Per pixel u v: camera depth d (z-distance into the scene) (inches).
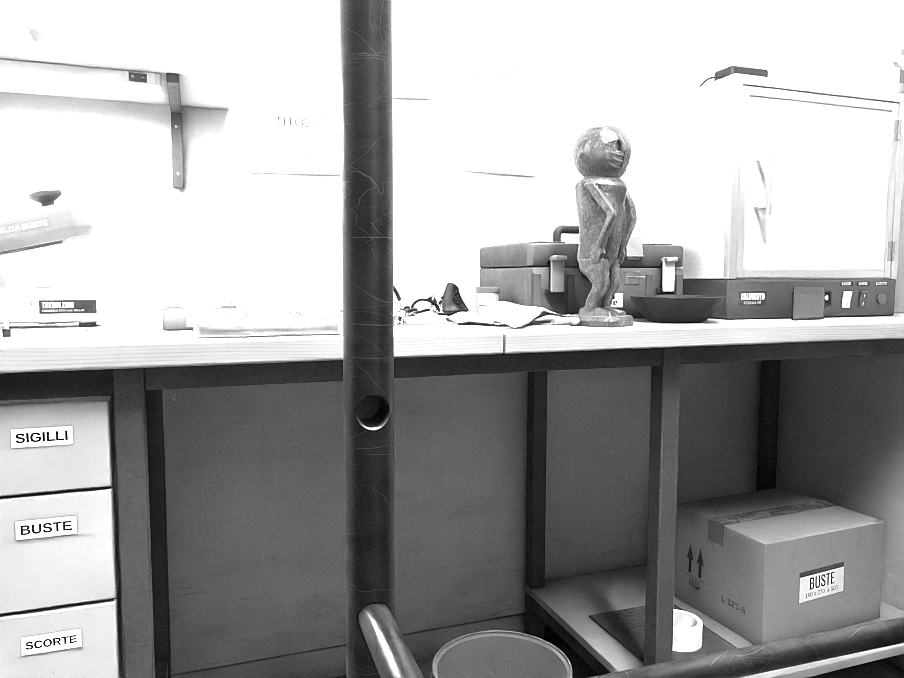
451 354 43.79
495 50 70.03
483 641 58.40
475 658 58.15
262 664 66.41
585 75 73.59
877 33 71.56
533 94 71.70
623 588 73.40
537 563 73.21
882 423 72.15
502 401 73.25
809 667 58.64
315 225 65.40
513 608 75.57
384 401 15.94
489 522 73.82
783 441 84.42
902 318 60.55
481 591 74.12
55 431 38.37
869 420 73.54
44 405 38.17
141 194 60.25
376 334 15.58
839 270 61.54
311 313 53.98
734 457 84.14
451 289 62.24
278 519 66.34
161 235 61.03
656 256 59.53
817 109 59.49
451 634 72.81
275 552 66.48
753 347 54.46
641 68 75.78
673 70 77.15
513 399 73.66
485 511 73.56
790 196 59.23
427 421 70.62
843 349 57.61
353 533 16.00
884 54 70.90
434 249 69.48
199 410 63.20
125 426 39.60
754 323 53.70
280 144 63.73
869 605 66.40
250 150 62.92
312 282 65.71
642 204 68.25
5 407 37.56
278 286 64.69
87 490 39.47
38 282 58.15
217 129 61.90
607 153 48.56
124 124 59.40
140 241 60.51
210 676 64.86
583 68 73.45
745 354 54.25
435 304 67.57
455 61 68.73
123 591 40.23
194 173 61.54
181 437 62.86
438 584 72.40
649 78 76.21
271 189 63.83
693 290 61.59
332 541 68.27
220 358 39.15
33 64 48.00
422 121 68.08
